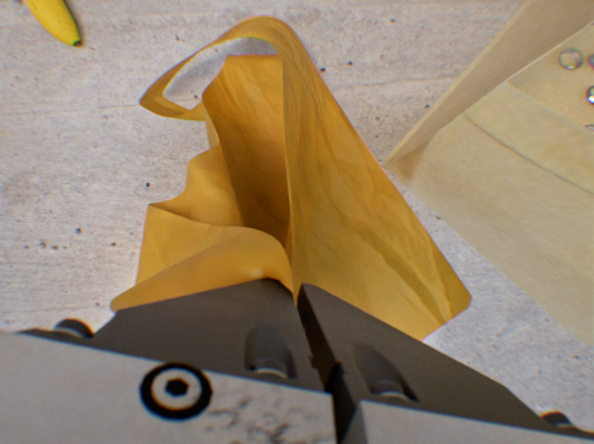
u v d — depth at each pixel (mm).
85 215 426
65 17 419
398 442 55
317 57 430
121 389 52
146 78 435
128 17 441
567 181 207
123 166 429
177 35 438
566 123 170
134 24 440
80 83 437
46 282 422
